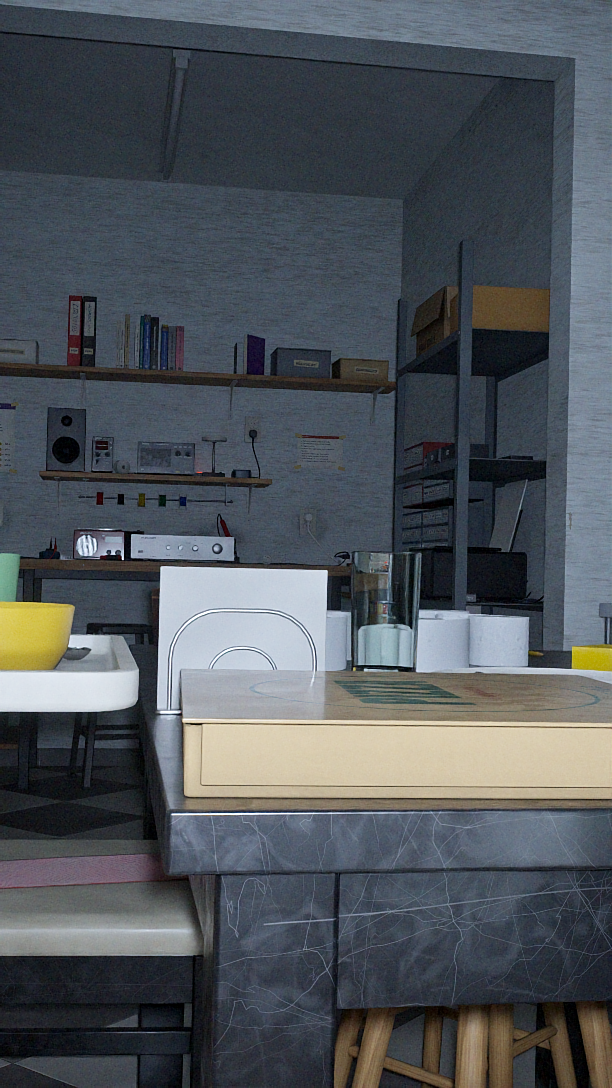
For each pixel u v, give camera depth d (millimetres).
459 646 1618
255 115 4683
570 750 700
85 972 1436
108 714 5451
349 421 5640
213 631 1079
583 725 702
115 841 1834
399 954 702
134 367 5285
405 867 666
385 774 689
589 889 720
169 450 5260
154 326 5294
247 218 5580
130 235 5496
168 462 5259
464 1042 1326
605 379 3146
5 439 5396
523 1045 1799
